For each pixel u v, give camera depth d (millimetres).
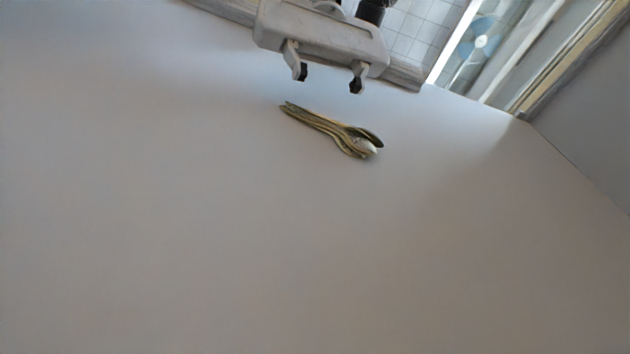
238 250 177
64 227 156
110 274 144
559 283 246
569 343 199
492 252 252
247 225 194
